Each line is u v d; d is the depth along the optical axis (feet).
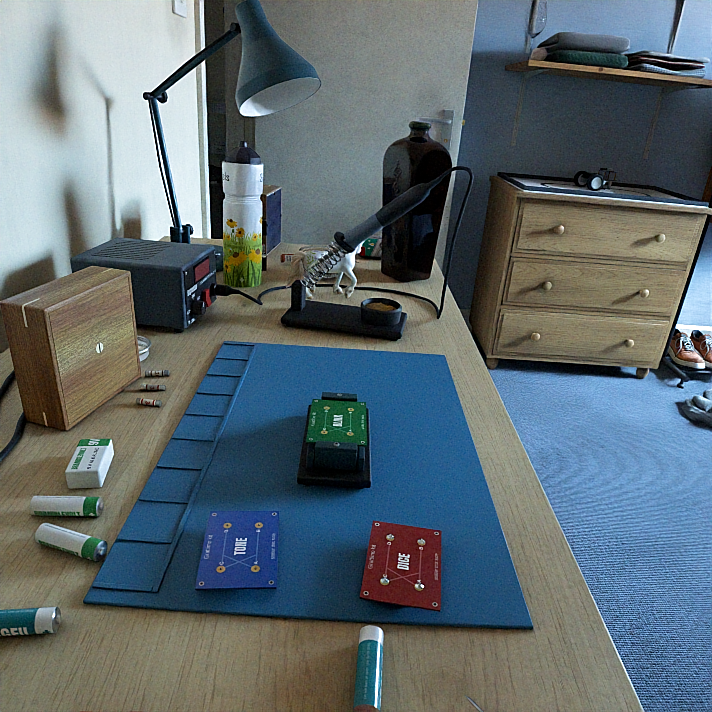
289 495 1.415
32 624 0.987
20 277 2.278
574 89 7.664
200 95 4.608
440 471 1.551
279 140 7.358
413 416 1.814
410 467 1.559
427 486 1.486
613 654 1.054
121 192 3.243
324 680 0.973
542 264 7.187
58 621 1.009
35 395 1.576
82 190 2.762
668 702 3.500
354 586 1.161
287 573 1.181
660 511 5.300
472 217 8.466
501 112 7.812
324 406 1.642
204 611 1.081
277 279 3.075
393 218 2.269
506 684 0.987
